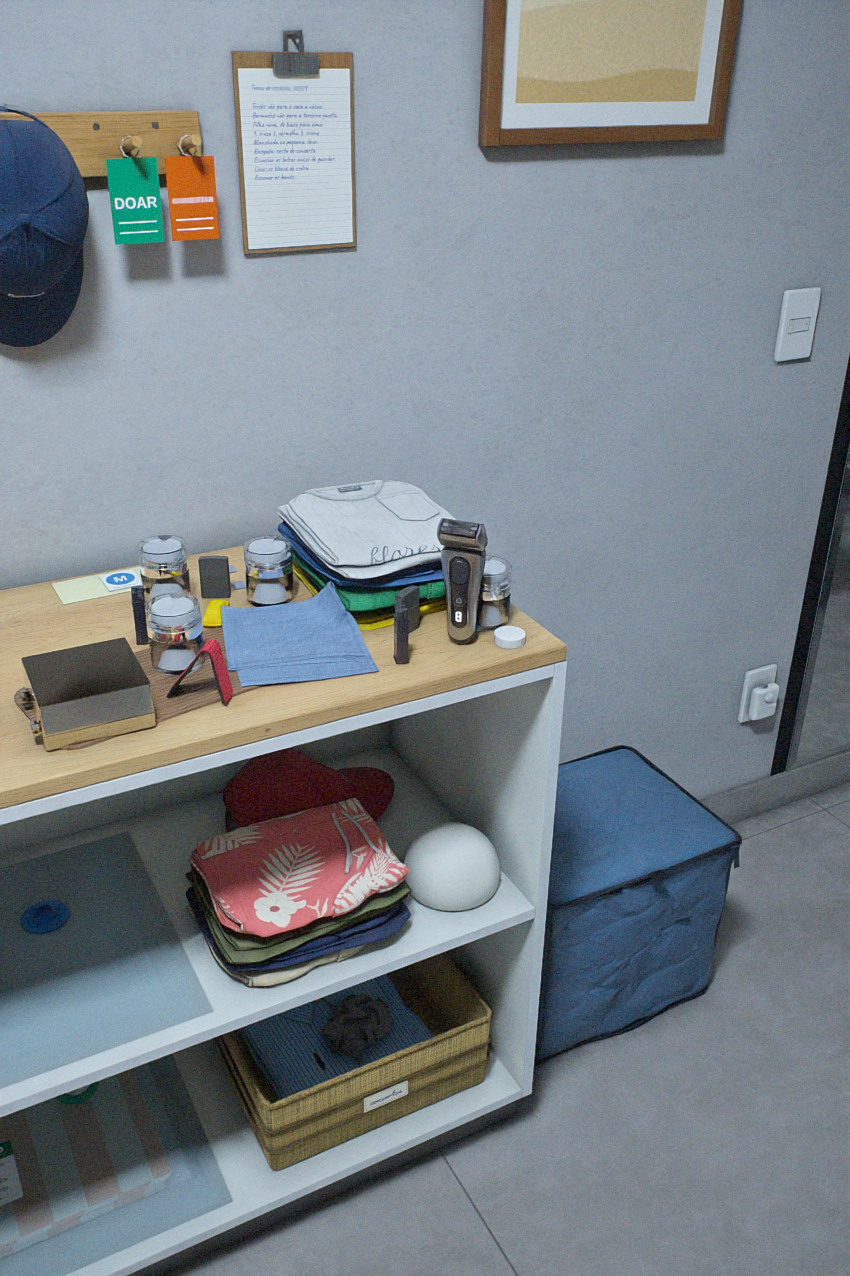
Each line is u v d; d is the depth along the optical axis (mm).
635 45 1601
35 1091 1286
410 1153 1736
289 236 1486
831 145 1856
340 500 1544
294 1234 1637
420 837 1593
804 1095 1866
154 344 1470
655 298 1818
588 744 2192
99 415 1475
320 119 1442
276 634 1379
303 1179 1596
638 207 1731
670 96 1663
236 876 1471
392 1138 1657
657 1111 1834
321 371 1597
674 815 1933
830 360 2063
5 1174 1553
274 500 1648
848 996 2061
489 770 1606
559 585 1982
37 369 1414
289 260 1507
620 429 1898
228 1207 1556
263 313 1521
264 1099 1544
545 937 1795
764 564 2213
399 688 1286
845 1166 1749
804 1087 1880
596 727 2183
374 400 1656
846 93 1826
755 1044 1959
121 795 1714
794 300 1948
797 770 2542
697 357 1911
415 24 1455
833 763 2597
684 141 1720
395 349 1637
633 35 1593
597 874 1800
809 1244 1635
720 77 1675
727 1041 1965
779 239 1888
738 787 2480
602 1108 1838
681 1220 1665
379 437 1686
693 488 2036
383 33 1441
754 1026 1995
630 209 1725
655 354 1866
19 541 1495
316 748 1853
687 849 1861
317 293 1545
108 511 1536
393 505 1532
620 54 1596
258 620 1410
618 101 1627
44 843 1678
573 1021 1885
